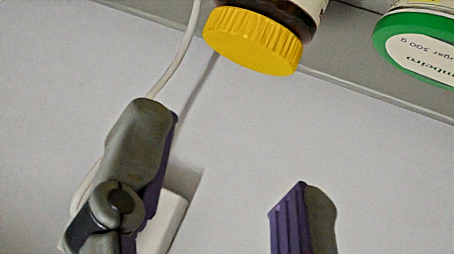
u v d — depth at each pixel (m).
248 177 0.579
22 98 0.640
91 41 0.642
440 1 0.394
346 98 0.581
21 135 0.630
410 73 0.469
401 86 0.545
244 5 0.483
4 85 0.648
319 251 0.160
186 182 0.588
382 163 0.561
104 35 0.641
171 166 0.594
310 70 0.564
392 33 0.418
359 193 0.558
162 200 0.554
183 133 0.600
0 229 0.608
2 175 0.622
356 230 0.550
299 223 0.168
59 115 0.628
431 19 0.389
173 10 0.601
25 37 0.658
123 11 0.624
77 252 0.135
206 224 0.575
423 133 0.561
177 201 0.552
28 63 0.649
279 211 0.181
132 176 0.142
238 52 0.446
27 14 0.664
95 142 0.614
